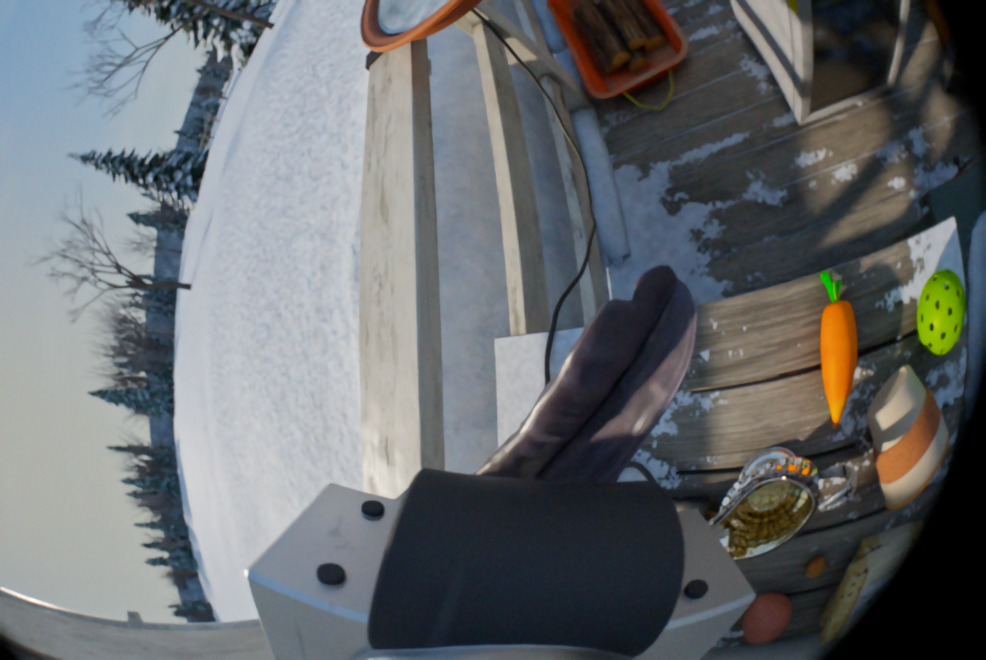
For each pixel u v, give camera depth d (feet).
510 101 2.716
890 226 1.126
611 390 0.302
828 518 0.323
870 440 0.316
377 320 1.606
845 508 0.279
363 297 1.731
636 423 0.275
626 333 0.271
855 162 1.477
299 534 0.213
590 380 0.282
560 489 0.203
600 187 3.774
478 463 2.892
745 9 1.918
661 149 3.337
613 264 3.665
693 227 2.982
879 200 1.247
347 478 5.118
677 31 2.825
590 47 4.148
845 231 1.606
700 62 2.925
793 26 1.146
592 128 3.938
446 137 3.653
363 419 1.571
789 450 0.571
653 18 3.353
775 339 0.731
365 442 1.531
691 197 3.027
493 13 2.927
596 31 3.752
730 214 2.669
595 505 0.178
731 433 0.772
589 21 3.839
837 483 0.361
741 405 0.774
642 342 0.286
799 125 1.978
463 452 2.939
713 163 2.849
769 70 2.194
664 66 2.984
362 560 0.195
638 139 3.573
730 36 2.565
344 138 7.418
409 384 1.364
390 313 1.538
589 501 0.183
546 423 0.307
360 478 4.706
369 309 1.672
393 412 1.410
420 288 1.436
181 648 0.535
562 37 4.456
